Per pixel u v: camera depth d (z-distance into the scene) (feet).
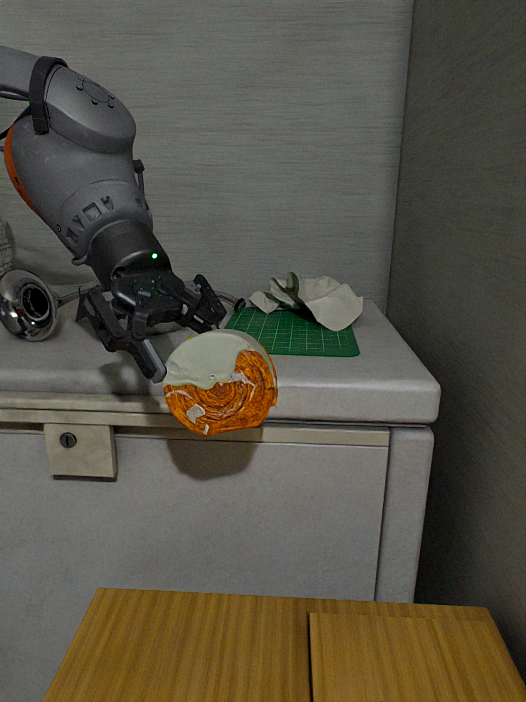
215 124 3.820
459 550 2.326
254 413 1.480
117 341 1.454
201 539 2.297
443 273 2.674
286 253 4.085
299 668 1.642
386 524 2.223
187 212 4.030
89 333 2.656
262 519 2.246
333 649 1.645
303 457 2.140
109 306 1.493
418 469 2.127
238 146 3.858
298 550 2.286
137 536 2.312
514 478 1.794
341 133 3.790
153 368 1.451
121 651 1.695
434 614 1.860
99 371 2.098
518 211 1.818
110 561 2.364
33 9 3.654
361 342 2.547
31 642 2.547
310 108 3.750
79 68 3.755
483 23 2.202
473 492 2.174
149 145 3.892
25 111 1.690
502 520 1.882
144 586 2.398
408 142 3.550
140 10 3.618
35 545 2.360
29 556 2.382
